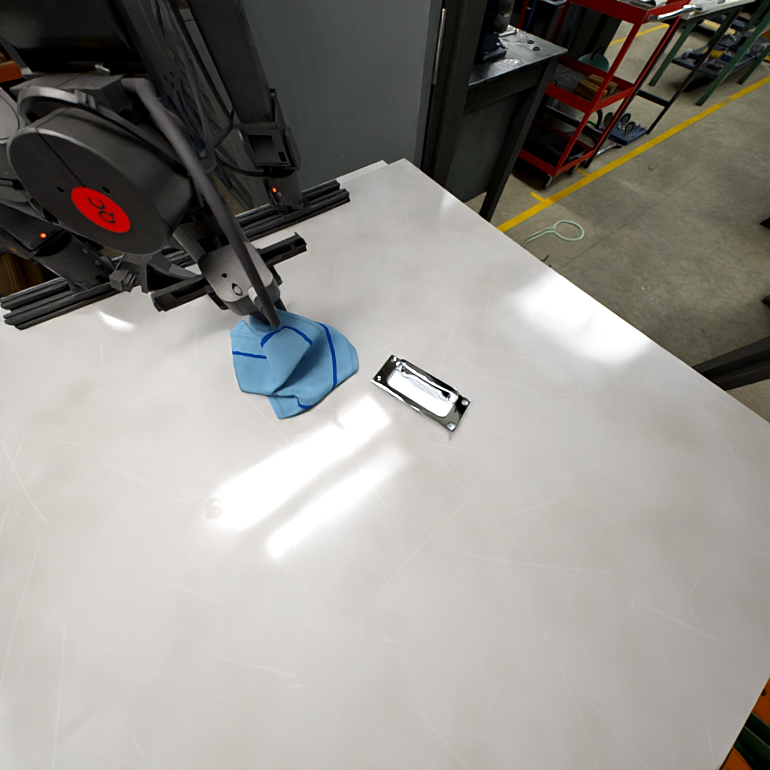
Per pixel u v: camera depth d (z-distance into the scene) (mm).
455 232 547
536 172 2253
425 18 528
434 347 428
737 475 357
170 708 254
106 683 260
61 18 128
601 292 1708
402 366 379
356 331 437
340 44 680
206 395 382
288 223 532
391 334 437
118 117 139
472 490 338
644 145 2456
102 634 274
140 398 378
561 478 348
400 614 285
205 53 999
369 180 613
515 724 255
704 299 1700
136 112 169
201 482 334
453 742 249
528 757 247
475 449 360
